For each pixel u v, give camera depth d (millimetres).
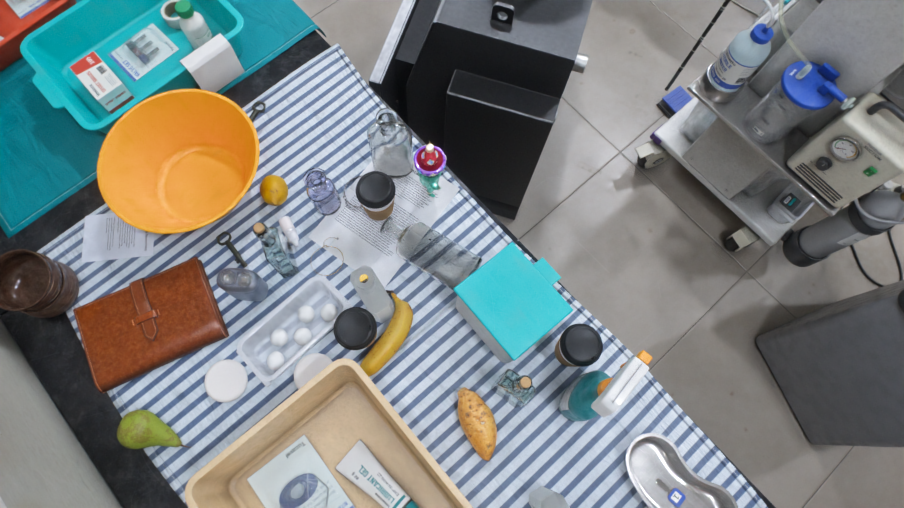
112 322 914
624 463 889
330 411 899
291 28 1123
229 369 907
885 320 1285
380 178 913
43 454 779
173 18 1093
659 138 1823
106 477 864
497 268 866
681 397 1748
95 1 1043
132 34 1109
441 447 890
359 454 875
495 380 924
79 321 914
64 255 971
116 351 900
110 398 901
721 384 1764
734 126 1378
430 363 930
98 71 1023
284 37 1117
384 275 973
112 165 930
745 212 1744
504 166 1580
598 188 1961
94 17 1060
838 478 1685
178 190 1009
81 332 909
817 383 1580
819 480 1682
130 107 967
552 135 2020
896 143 1122
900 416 1337
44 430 823
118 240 980
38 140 1037
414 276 974
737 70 1287
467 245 994
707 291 1856
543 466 885
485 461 885
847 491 1674
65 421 891
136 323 913
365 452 875
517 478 878
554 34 1213
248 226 995
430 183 943
